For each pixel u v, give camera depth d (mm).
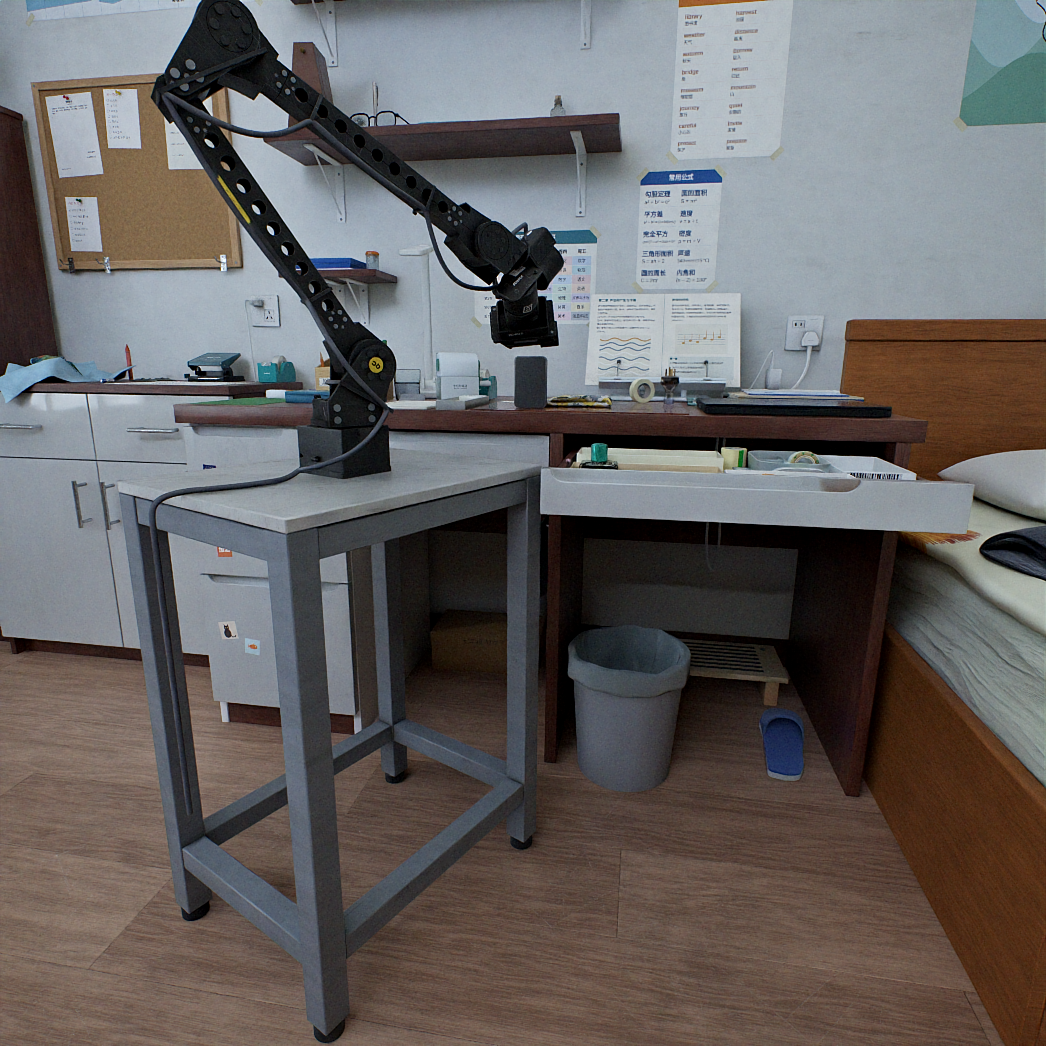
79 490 1749
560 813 1279
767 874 1131
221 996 906
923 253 1614
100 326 2042
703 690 1765
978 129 1537
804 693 1678
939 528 900
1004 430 1625
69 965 951
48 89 1879
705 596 1910
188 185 1879
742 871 1137
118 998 902
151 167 1886
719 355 1617
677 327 1655
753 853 1179
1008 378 1597
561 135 1558
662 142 1656
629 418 1228
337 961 828
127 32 1821
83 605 1835
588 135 1556
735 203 1660
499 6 1649
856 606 1324
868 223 1620
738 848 1191
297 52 1605
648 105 1643
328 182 1821
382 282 1836
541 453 1278
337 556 1407
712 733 1560
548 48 1652
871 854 1179
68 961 956
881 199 1603
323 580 1426
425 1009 890
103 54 1846
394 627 1286
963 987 928
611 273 1749
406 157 1736
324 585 1447
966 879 960
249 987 919
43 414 1714
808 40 1554
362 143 889
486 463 1047
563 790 1348
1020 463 1359
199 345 2000
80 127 1893
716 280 1709
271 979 931
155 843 1191
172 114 725
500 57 1675
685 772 1410
